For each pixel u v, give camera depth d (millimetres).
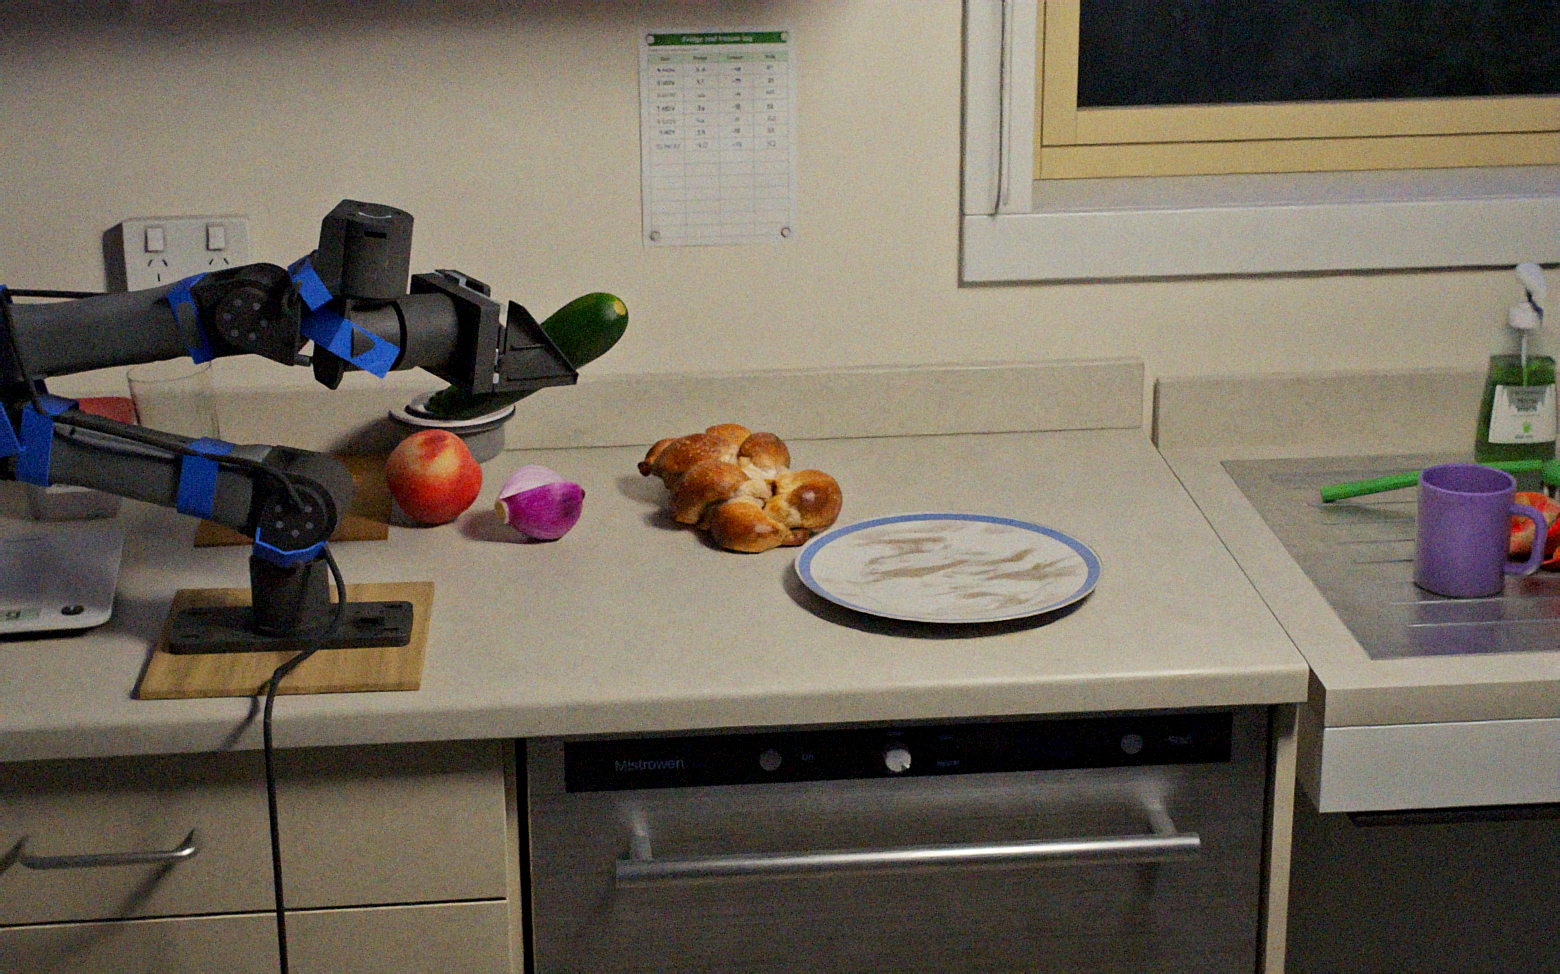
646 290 2637
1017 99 2592
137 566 2364
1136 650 2174
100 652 2183
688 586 2311
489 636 2209
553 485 2382
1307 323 2714
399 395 2625
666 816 2170
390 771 2120
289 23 2521
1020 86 2588
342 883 2147
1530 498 2462
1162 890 2235
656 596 2290
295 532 2125
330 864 2141
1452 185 2732
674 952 2210
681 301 2644
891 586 2296
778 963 2223
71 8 2498
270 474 2113
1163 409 2701
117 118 2534
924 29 2580
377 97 2551
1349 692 2155
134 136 2541
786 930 2214
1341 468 2648
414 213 2590
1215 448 2714
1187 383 2695
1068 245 2644
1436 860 2811
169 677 2112
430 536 2430
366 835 2135
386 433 2636
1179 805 2211
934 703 2124
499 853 2152
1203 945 2256
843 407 2672
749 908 2204
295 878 2142
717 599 2282
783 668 2143
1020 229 2634
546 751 2141
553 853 2171
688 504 2406
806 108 2593
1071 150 2758
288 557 2125
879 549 2368
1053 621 2233
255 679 2107
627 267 2627
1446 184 2736
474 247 2606
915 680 2121
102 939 2143
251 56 2527
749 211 2619
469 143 2573
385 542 2416
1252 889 2243
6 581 2282
